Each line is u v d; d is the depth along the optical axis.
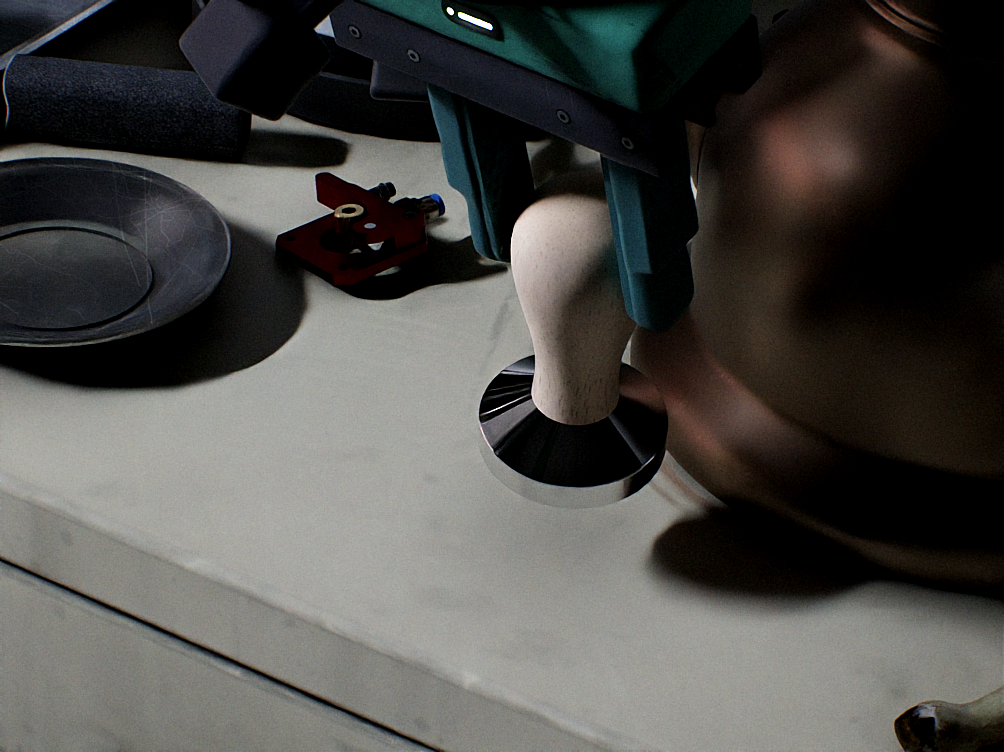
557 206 0.821
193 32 0.707
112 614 0.928
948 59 0.871
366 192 1.049
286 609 0.880
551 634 0.873
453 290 1.030
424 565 0.898
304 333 1.001
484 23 0.743
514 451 0.874
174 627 0.910
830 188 0.879
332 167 1.097
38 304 0.999
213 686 0.917
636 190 0.776
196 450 0.940
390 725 0.880
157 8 1.196
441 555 0.902
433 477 0.936
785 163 0.892
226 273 0.999
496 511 0.923
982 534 0.892
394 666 0.866
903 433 0.893
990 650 0.880
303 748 0.909
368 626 0.871
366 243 1.024
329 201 1.059
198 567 0.892
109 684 0.944
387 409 0.967
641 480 0.879
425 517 0.918
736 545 0.916
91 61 1.102
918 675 0.868
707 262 0.940
